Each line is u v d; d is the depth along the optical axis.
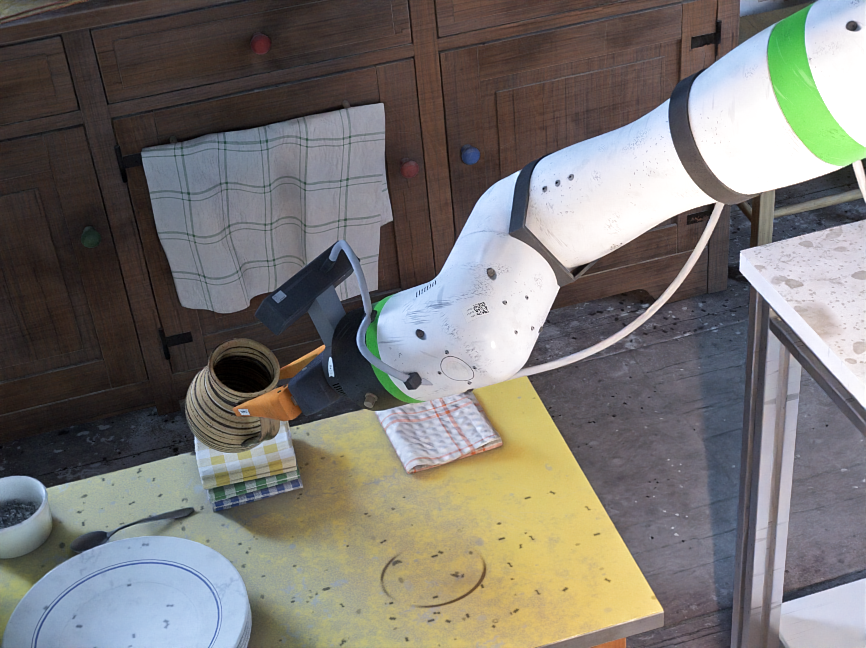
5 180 2.459
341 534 1.540
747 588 1.920
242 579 1.498
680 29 2.667
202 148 2.454
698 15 2.661
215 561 1.465
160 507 1.599
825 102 1.049
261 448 1.587
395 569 1.491
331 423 1.694
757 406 1.740
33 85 2.370
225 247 2.555
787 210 2.978
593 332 2.970
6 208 2.483
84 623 1.429
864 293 1.569
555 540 1.506
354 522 1.554
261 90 2.494
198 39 2.407
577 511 1.539
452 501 1.567
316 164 2.526
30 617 1.428
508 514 1.544
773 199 2.939
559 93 2.671
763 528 1.846
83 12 2.307
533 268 1.262
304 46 2.468
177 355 2.745
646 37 2.656
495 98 2.644
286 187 2.562
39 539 1.558
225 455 1.582
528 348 1.244
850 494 2.523
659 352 2.898
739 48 1.122
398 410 1.677
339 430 1.682
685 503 2.538
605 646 1.460
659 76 2.713
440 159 2.675
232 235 2.569
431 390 1.277
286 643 1.422
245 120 2.516
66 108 2.411
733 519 2.497
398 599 1.457
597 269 2.922
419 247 2.767
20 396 2.696
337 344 1.324
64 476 2.738
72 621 1.433
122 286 2.628
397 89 2.567
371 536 1.534
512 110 2.662
